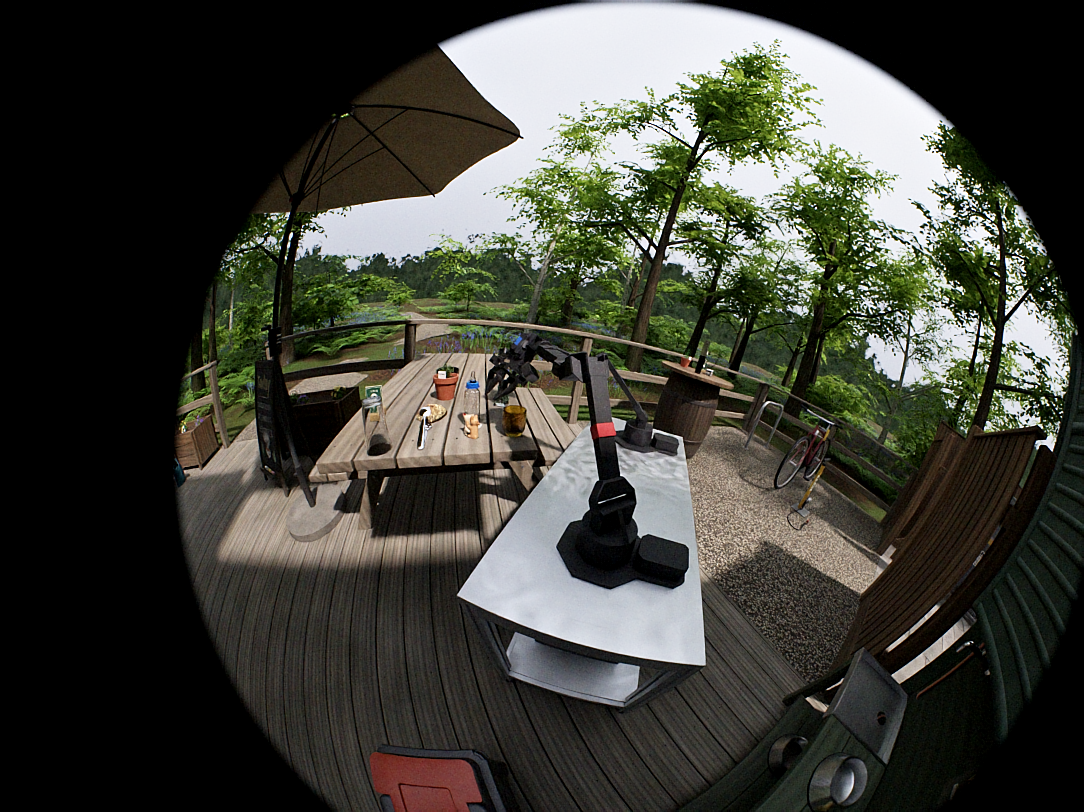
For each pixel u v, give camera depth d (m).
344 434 0.486
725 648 1.018
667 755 0.544
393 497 1.190
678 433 2.605
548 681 0.633
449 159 0.497
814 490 3.119
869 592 1.333
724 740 0.603
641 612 0.461
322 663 0.276
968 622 0.955
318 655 0.286
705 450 3.235
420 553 0.988
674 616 0.468
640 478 0.910
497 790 0.172
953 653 0.260
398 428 0.618
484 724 0.491
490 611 0.369
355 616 0.547
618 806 0.335
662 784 0.431
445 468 1.115
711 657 0.967
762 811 0.151
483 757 0.231
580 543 0.533
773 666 0.934
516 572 0.461
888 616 0.766
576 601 0.447
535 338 0.662
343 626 0.472
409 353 1.574
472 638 0.767
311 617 0.376
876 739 0.241
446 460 0.602
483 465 1.232
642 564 0.529
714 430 4.160
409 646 0.602
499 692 0.623
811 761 0.245
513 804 0.230
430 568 0.965
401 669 0.505
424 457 0.560
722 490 2.424
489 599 0.389
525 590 0.433
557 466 0.838
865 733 0.278
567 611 0.423
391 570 0.828
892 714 0.297
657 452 1.138
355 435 0.506
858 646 0.826
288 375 0.791
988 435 0.485
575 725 0.609
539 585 0.453
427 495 1.328
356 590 0.639
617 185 10.906
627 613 0.452
